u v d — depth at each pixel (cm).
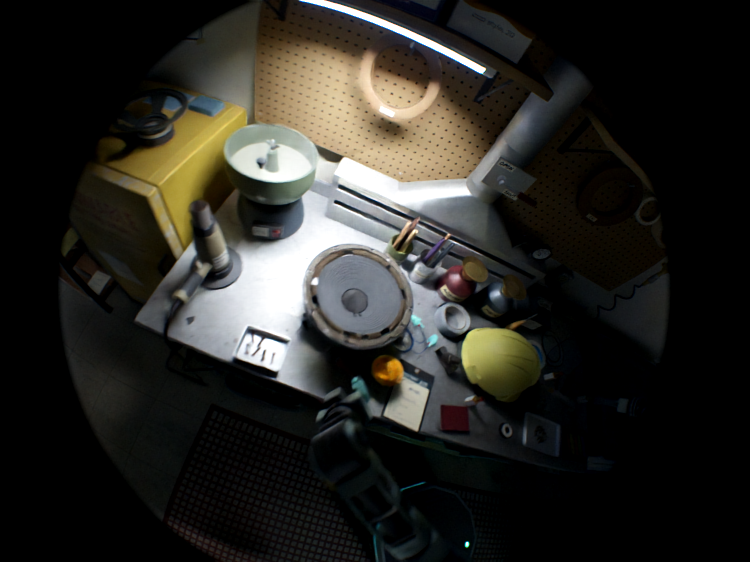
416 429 72.0
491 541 138.1
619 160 60.9
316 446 34.0
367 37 57.5
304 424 143.6
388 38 52.2
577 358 103.1
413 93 65.9
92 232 83.0
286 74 69.3
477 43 38.3
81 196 64.7
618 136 43.5
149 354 135.1
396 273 77.9
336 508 128.3
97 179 55.8
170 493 109.2
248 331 71.2
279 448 134.5
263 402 140.0
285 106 77.5
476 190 71.8
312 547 116.6
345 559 117.3
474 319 95.9
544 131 53.9
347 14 53.9
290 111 78.5
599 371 100.3
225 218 85.1
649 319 107.7
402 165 84.2
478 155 74.5
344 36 58.4
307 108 76.5
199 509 110.1
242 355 68.0
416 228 89.1
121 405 119.3
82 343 124.2
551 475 168.6
